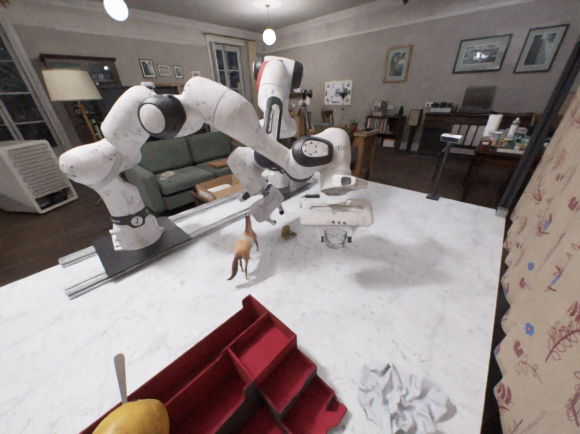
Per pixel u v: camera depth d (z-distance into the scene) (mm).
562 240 418
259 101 824
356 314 600
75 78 1797
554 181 604
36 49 3661
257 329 489
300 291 677
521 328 428
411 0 4124
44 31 3663
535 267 535
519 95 3695
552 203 533
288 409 388
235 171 813
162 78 5130
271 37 4530
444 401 403
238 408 372
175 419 389
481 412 406
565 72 770
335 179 580
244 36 6249
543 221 547
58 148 4372
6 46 3551
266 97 784
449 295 644
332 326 572
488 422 561
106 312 630
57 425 408
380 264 771
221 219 1030
